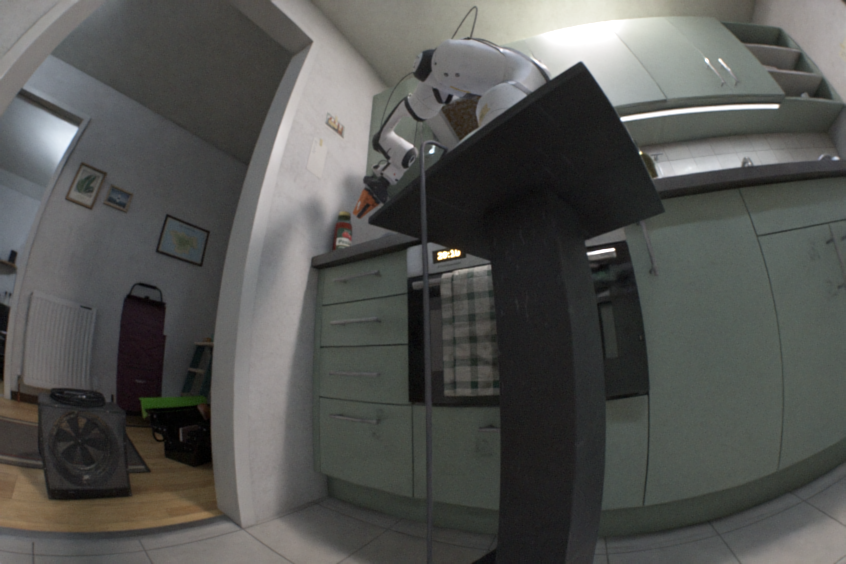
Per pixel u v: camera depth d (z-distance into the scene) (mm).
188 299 1975
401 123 1451
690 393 438
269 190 891
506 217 366
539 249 319
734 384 380
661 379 485
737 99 613
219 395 714
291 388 878
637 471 450
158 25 984
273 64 1580
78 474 359
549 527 227
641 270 565
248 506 602
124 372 1188
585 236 458
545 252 312
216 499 638
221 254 2309
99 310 1300
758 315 376
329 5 1218
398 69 1741
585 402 264
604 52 960
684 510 381
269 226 902
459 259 782
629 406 507
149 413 946
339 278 955
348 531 642
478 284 657
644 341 509
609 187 315
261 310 833
